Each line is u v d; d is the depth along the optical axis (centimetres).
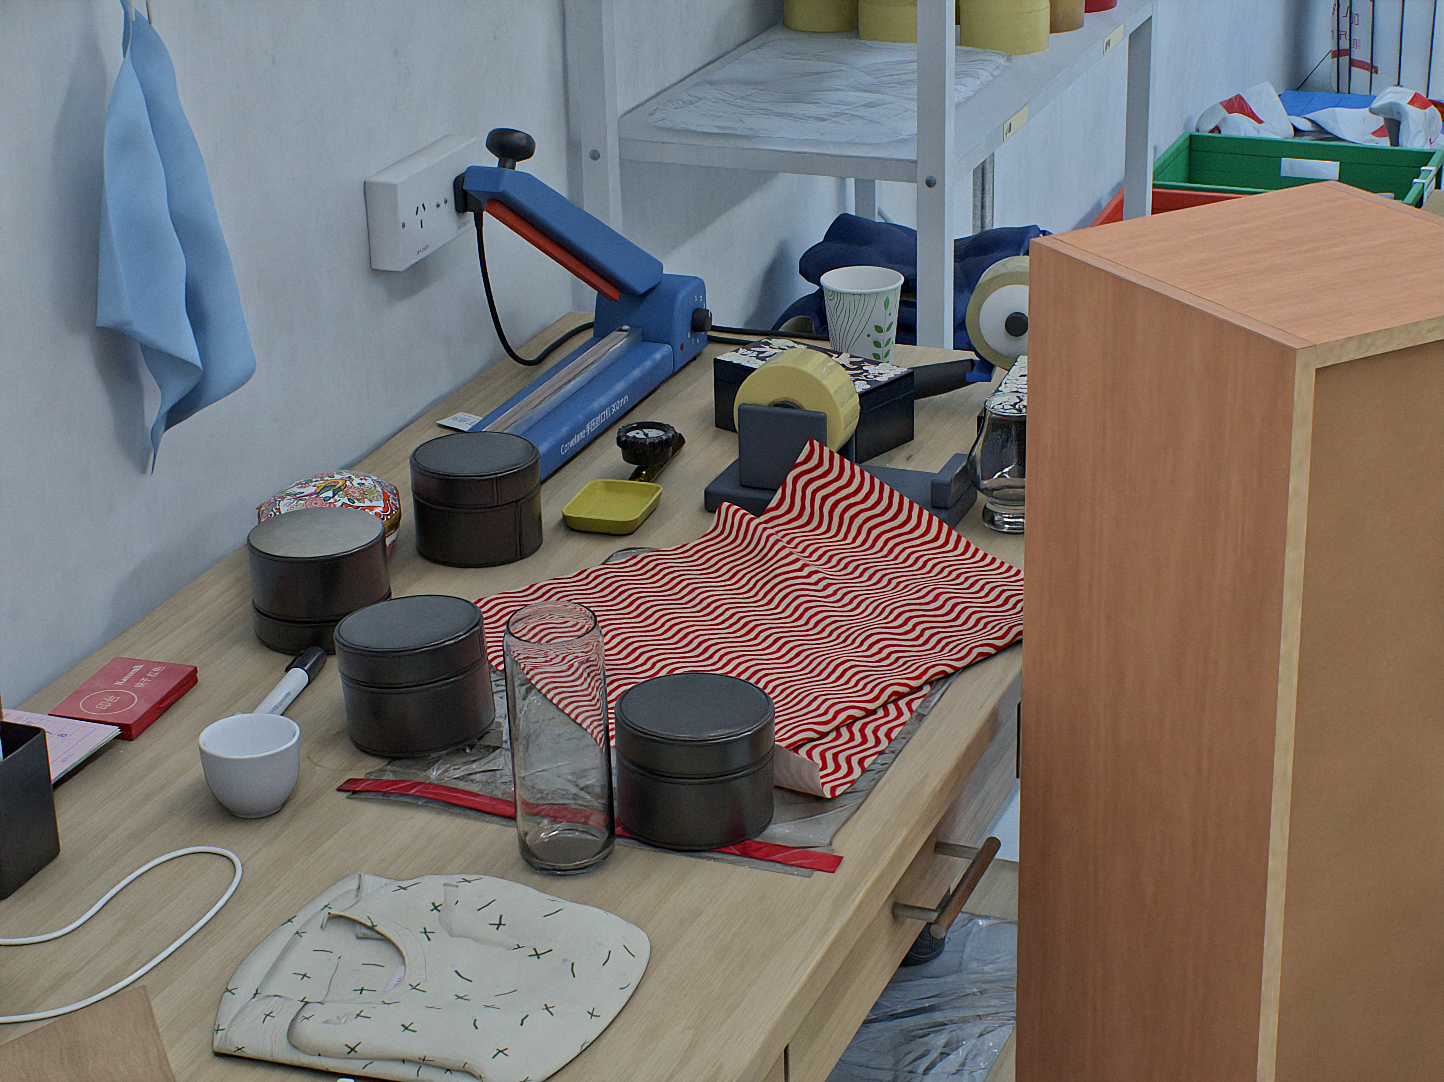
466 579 239.3
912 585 234.7
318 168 256.2
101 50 222.5
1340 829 197.8
